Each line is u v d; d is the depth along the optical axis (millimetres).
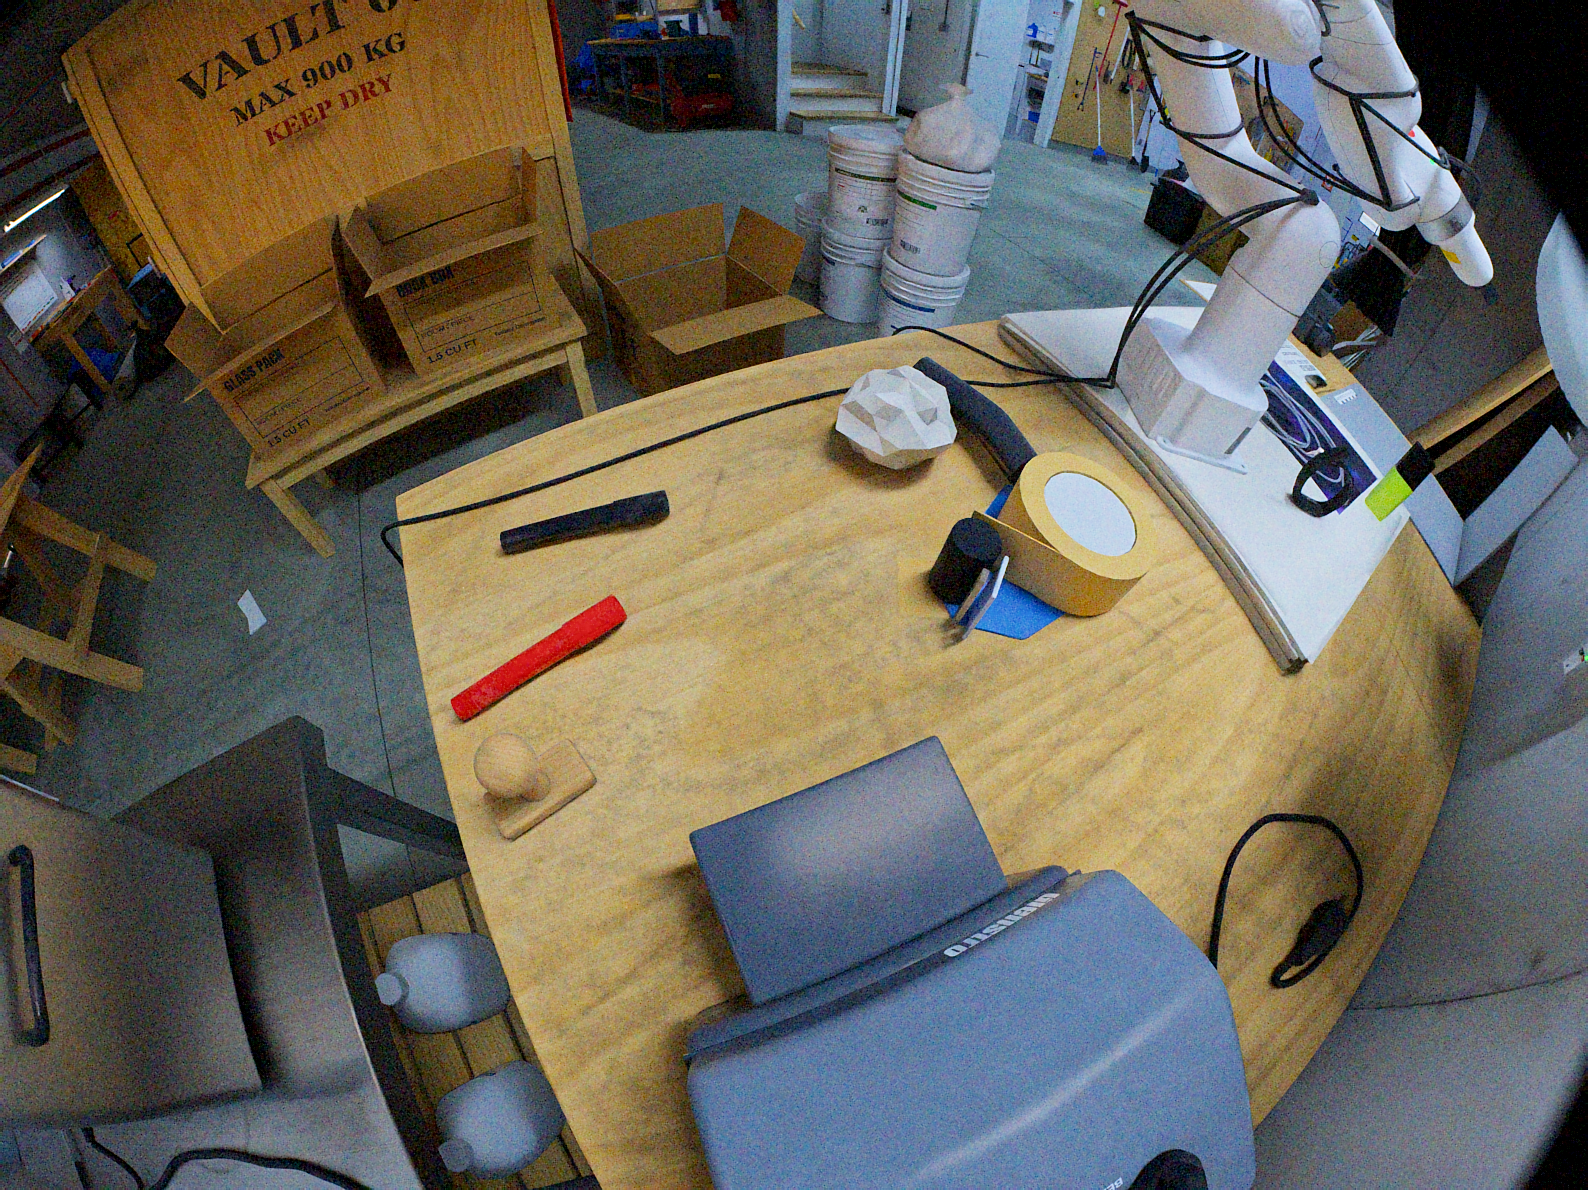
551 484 414
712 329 1341
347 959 316
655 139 3400
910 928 213
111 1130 203
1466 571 328
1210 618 350
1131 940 153
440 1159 274
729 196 2595
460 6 630
